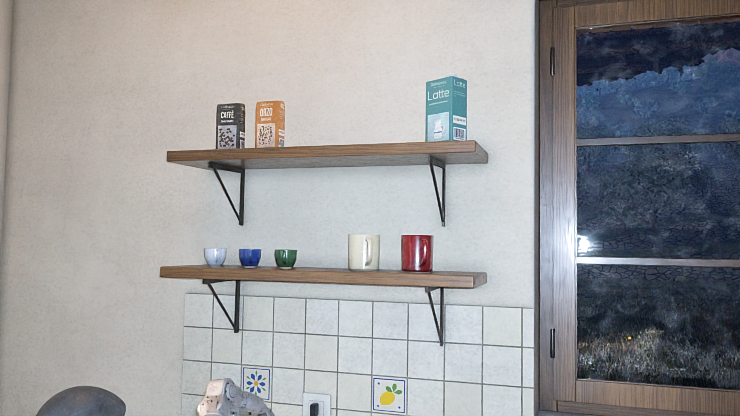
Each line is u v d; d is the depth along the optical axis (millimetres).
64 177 2181
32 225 2211
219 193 1993
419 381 1756
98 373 2092
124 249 2089
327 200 1881
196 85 2042
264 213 1942
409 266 1616
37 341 2176
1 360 2218
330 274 1615
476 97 1764
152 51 2101
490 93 1753
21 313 2204
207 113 2023
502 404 1685
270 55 1967
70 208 2166
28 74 2255
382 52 1856
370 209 1839
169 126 2064
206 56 2036
